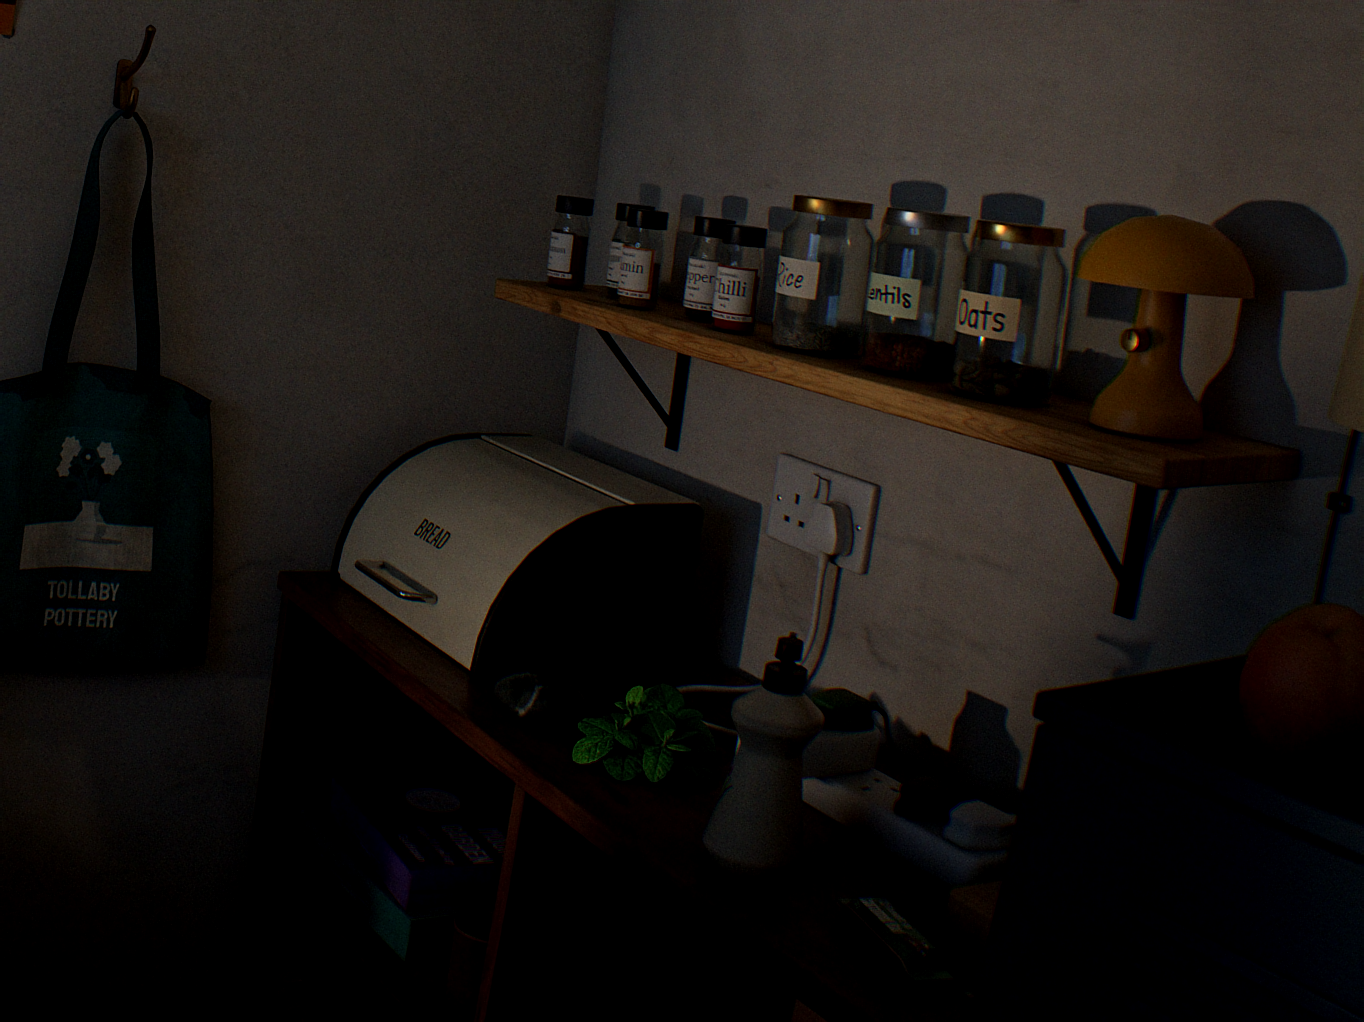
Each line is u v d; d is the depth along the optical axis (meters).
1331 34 1.040
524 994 1.312
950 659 1.313
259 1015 1.779
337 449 1.851
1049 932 0.764
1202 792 0.698
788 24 1.653
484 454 1.761
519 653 1.497
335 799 1.738
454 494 1.684
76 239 1.712
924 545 1.369
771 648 1.540
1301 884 0.627
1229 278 1.008
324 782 1.801
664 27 1.865
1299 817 0.634
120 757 1.768
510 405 1.926
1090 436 1.032
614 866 1.338
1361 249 0.995
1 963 1.722
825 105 1.584
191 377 1.791
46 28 1.731
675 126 1.822
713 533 1.657
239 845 1.818
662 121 1.847
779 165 1.641
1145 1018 0.687
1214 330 1.111
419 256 1.882
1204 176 1.140
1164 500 1.129
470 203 1.903
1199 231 1.034
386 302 1.869
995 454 1.307
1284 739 0.678
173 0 1.778
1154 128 1.193
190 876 1.798
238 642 1.814
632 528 1.538
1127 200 1.210
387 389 1.871
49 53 1.732
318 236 1.839
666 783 1.251
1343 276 1.007
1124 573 1.136
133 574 1.721
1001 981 0.786
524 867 1.307
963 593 1.313
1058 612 1.209
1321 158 1.038
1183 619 1.090
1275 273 1.064
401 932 1.519
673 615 1.559
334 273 1.846
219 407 1.802
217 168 1.797
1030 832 0.794
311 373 1.839
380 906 1.565
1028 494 1.264
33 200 1.729
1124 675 1.132
